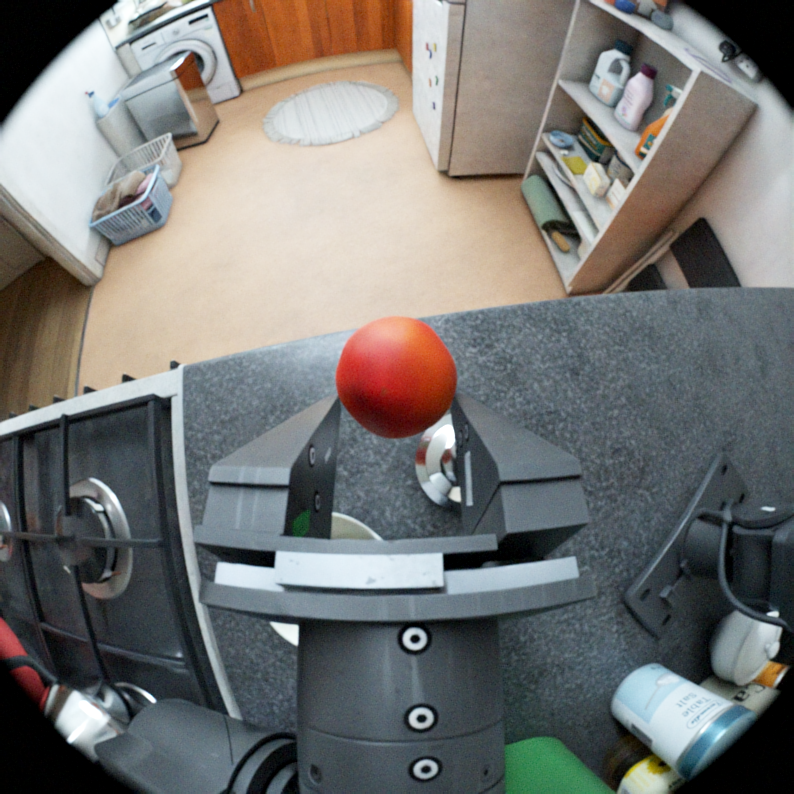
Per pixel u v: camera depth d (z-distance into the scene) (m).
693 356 0.314
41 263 1.531
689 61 0.343
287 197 1.510
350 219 1.458
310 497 0.118
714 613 0.237
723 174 0.602
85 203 1.229
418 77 1.264
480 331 0.321
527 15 0.677
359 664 0.070
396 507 0.282
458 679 0.069
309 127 1.667
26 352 1.345
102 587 0.264
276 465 0.099
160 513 0.263
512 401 0.304
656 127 0.603
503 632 0.251
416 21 0.986
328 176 1.541
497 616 0.082
